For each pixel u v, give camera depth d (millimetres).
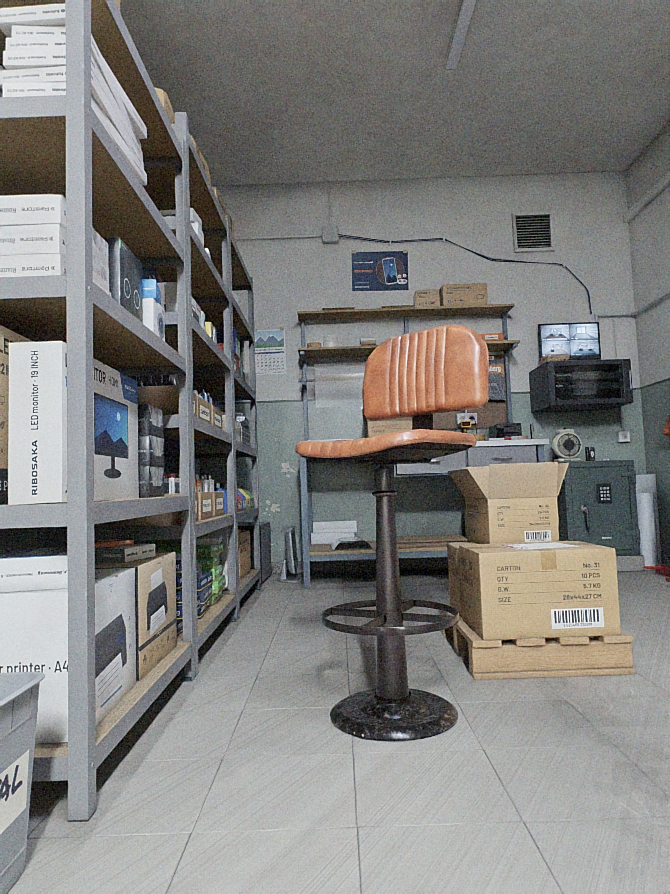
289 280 4490
